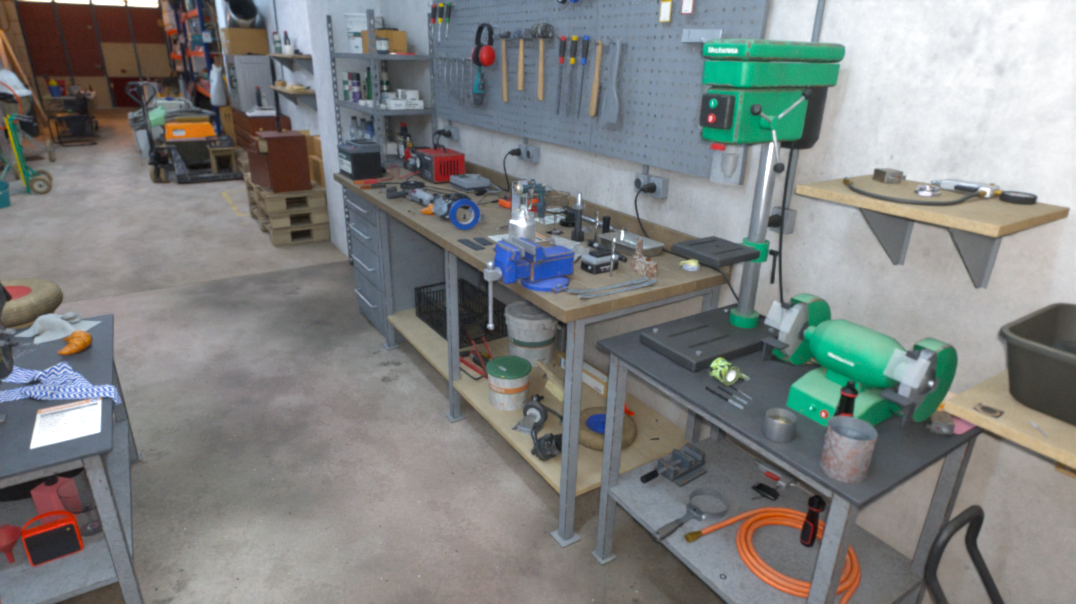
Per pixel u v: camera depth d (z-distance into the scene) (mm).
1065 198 1325
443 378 3196
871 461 1291
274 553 2063
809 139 1664
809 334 1508
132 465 2477
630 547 2125
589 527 2210
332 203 5155
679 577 2007
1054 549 1460
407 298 3513
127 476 2108
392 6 4265
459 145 3767
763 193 1701
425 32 3890
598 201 2702
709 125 1533
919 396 1313
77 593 1670
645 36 2222
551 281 1910
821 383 1457
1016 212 1263
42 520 1880
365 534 2153
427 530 2178
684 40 2021
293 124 7542
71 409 1728
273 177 5110
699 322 1862
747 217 2041
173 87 11874
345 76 4312
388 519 2225
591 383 2729
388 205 2903
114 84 16067
